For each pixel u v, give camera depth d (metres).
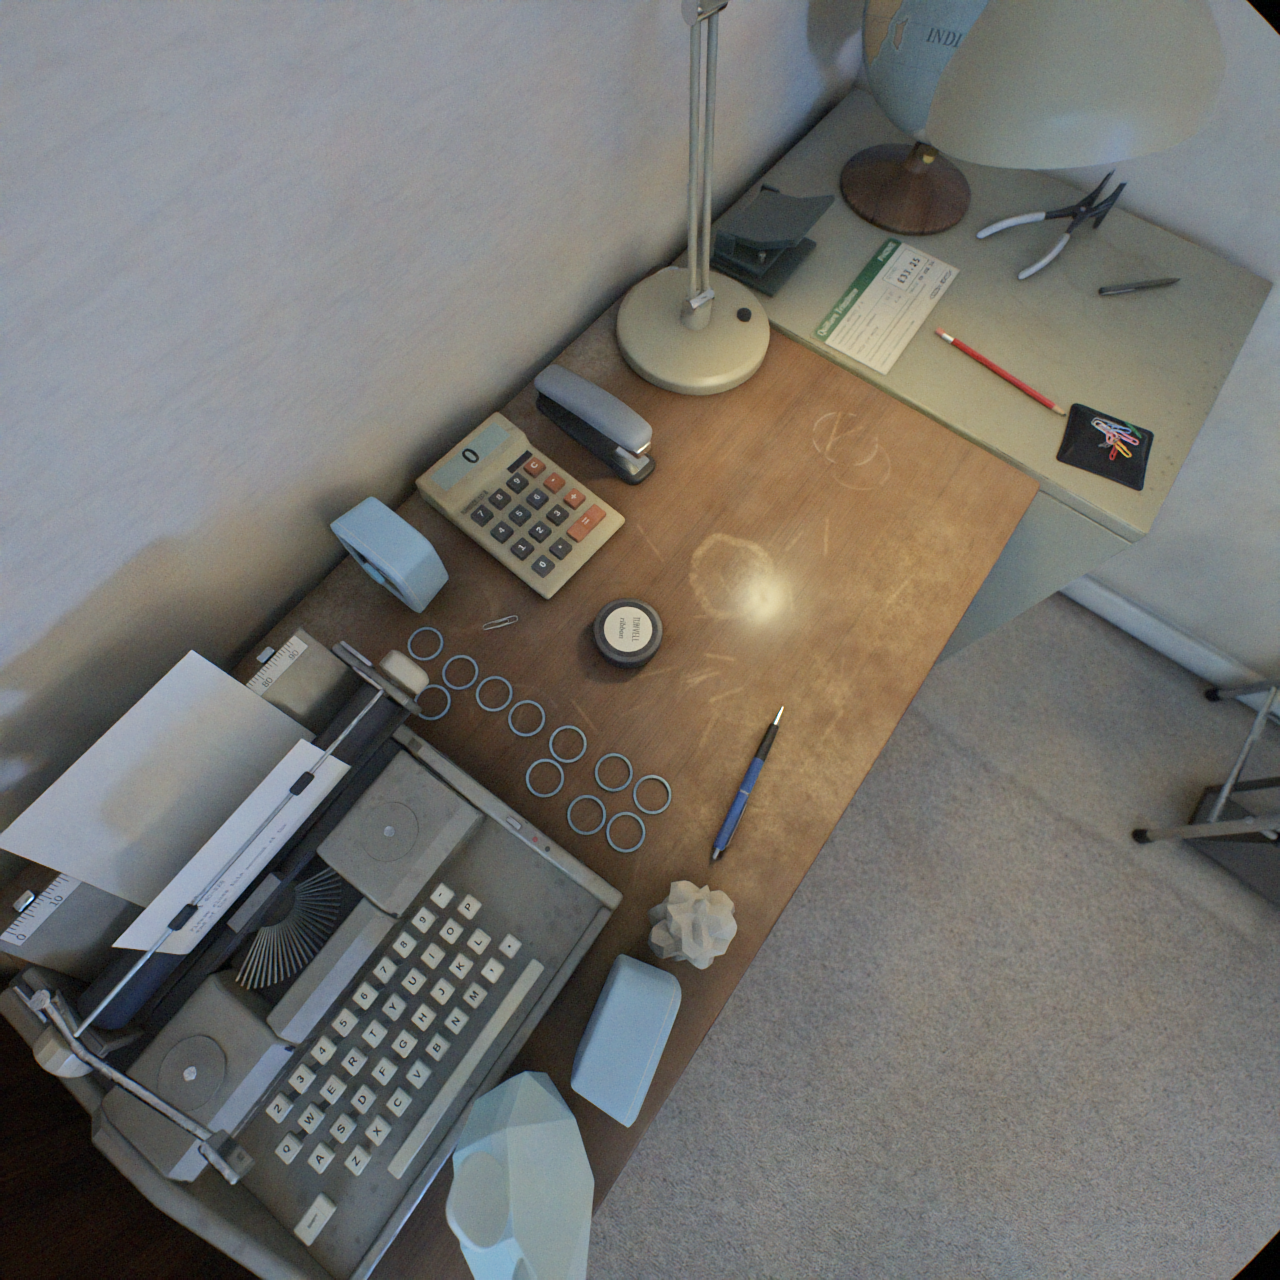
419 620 0.567
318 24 0.330
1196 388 0.710
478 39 0.408
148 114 0.295
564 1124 0.385
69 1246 0.396
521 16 0.424
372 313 0.470
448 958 0.444
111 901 0.394
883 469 0.637
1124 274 0.773
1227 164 0.751
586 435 0.634
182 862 0.413
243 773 0.427
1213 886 1.187
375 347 0.492
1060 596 1.401
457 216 0.481
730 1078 1.061
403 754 0.448
